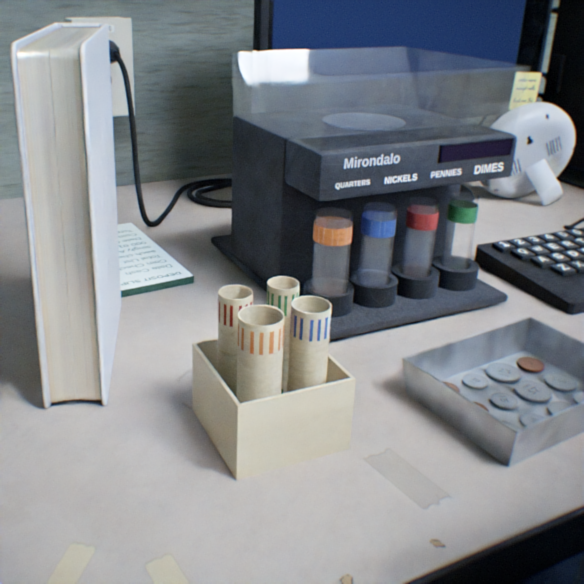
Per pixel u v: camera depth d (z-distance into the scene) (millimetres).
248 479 400
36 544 353
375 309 579
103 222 466
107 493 388
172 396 477
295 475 404
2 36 820
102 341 446
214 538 358
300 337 402
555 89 984
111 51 793
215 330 566
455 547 355
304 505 381
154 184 951
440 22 847
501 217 842
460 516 375
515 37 914
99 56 459
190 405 468
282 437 402
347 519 372
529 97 962
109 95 529
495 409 463
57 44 405
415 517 374
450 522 371
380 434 441
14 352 529
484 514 377
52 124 397
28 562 342
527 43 928
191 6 907
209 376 421
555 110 847
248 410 385
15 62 378
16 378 495
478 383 488
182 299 619
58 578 333
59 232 420
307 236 594
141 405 467
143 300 616
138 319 582
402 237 638
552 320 591
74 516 371
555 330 515
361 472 407
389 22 812
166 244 743
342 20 781
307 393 398
